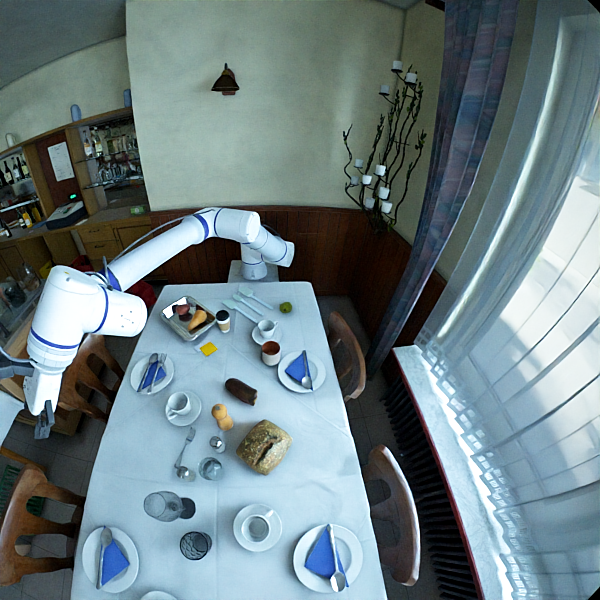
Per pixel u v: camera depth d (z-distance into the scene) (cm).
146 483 53.9
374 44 102.9
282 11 87.1
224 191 170.8
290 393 85.1
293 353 97.9
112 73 127.6
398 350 122.3
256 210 181.9
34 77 99.2
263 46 103.2
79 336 32.5
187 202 172.3
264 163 159.9
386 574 70.7
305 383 86.0
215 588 33.9
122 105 151.0
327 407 81.3
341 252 218.0
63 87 119.2
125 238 202.6
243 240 84.2
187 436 68.5
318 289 247.1
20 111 114.8
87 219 191.7
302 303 126.7
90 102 139.2
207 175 160.4
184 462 61.6
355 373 92.2
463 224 93.3
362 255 217.4
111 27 87.7
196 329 106.8
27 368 25.8
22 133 130.7
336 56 110.0
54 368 29.8
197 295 127.2
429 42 78.3
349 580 36.1
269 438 64.2
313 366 94.5
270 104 131.3
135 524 43.4
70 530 46.6
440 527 68.4
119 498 48.0
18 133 128.6
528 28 28.1
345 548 43.9
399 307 126.1
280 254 130.4
